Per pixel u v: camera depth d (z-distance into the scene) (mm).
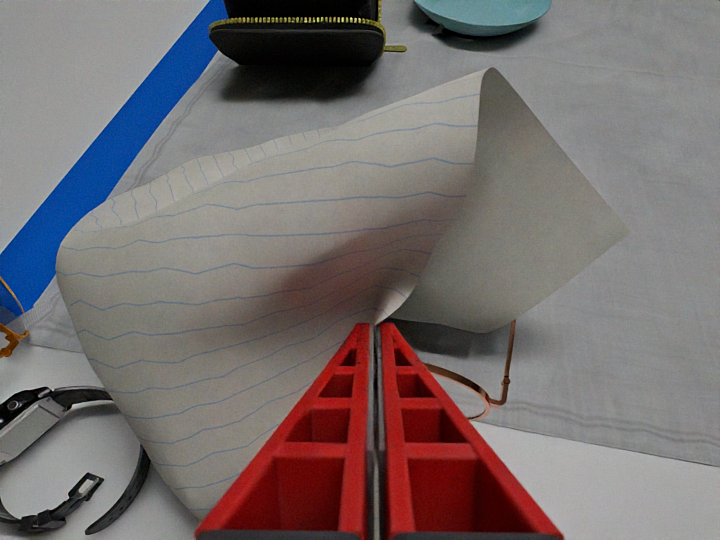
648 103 326
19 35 366
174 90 323
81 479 155
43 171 270
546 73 346
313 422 85
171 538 159
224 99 317
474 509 71
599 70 351
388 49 343
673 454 179
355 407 83
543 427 184
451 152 102
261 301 115
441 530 73
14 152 280
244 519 60
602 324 214
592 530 163
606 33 388
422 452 69
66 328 206
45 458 174
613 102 325
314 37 281
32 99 314
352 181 105
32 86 323
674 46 377
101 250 123
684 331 213
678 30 394
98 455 175
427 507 71
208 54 354
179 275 111
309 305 124
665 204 264
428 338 207
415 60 339
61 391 167
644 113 318
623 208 261
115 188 261
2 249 234
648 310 220
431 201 108
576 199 158
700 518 167
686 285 229
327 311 132
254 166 117
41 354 200
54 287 219
